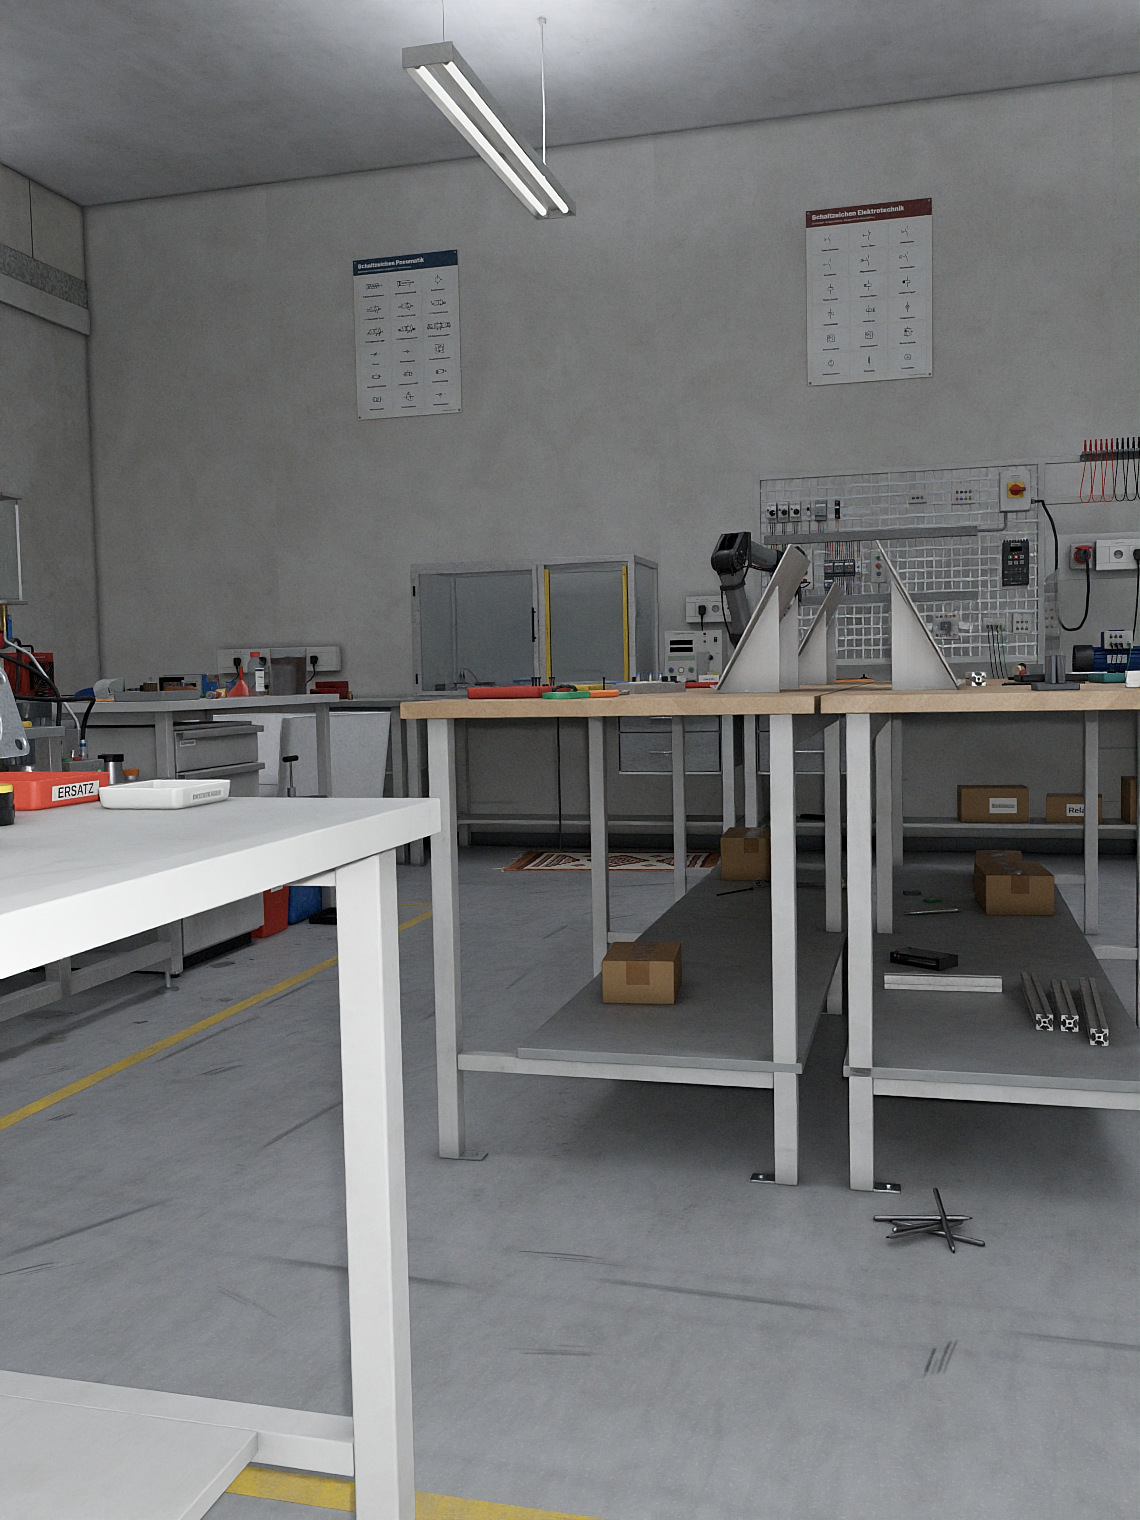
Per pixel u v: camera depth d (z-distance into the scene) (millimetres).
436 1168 2474
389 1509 1144
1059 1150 2498
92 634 7670
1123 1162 2431
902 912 3754
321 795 5032
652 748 6135
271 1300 1961
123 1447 1151
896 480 6528
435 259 7056
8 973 619
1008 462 6023
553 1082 2981
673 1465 1532
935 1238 2125
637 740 6151
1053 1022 2567
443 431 7112
